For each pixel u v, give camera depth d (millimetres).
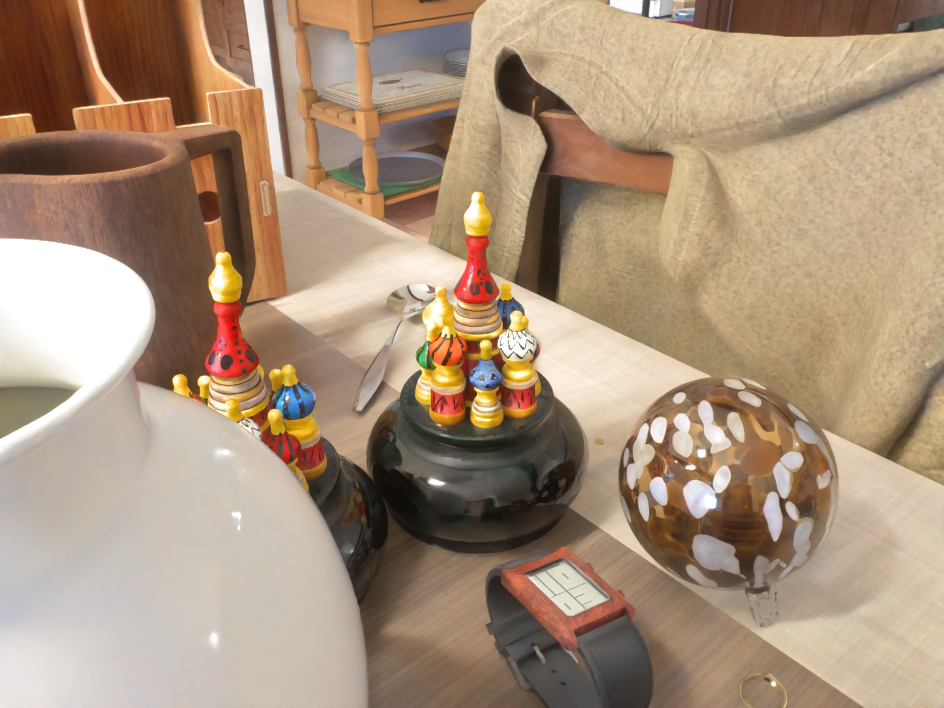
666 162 720
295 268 730
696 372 575
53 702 157
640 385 563
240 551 196
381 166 2852
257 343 616
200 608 180
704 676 365
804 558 369
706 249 649
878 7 4156
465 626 389
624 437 515
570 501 430
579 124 748
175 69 793
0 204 396
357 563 375
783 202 633
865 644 380
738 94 615
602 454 501
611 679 312
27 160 460
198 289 457
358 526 384
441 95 2634
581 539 438
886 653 375
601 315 859
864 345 626
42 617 164
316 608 208
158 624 173
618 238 822
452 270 716
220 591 186
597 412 538
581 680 359
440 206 843
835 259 623
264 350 608
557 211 906
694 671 367
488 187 784
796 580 413
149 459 200
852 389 627
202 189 611
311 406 366
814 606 399
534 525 418
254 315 654
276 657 189
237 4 4235
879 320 607
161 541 185
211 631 179
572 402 548
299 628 199
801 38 611
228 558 192
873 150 579
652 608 398
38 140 463
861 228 602
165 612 175
